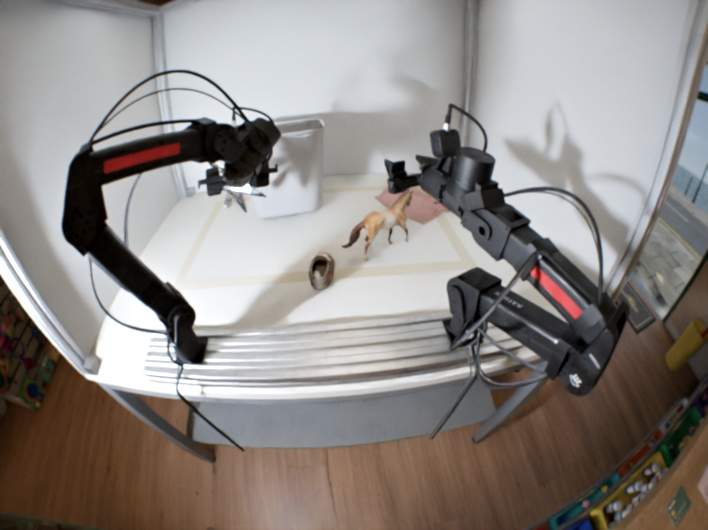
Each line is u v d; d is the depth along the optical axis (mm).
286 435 998
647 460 383
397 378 535
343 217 977
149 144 284
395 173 477
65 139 380
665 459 348
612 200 454
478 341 475
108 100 520
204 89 899
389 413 1079
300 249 844
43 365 1051
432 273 761
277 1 693
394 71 968
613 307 253
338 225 939
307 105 1038
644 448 563
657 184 284
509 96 773
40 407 895
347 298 696
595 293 270
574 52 399
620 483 378
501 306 410
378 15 787
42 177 326
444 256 816
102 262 286
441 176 455
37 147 285
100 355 517
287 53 869
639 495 311
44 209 351
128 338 573
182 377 478
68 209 204
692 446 202
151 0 1474
